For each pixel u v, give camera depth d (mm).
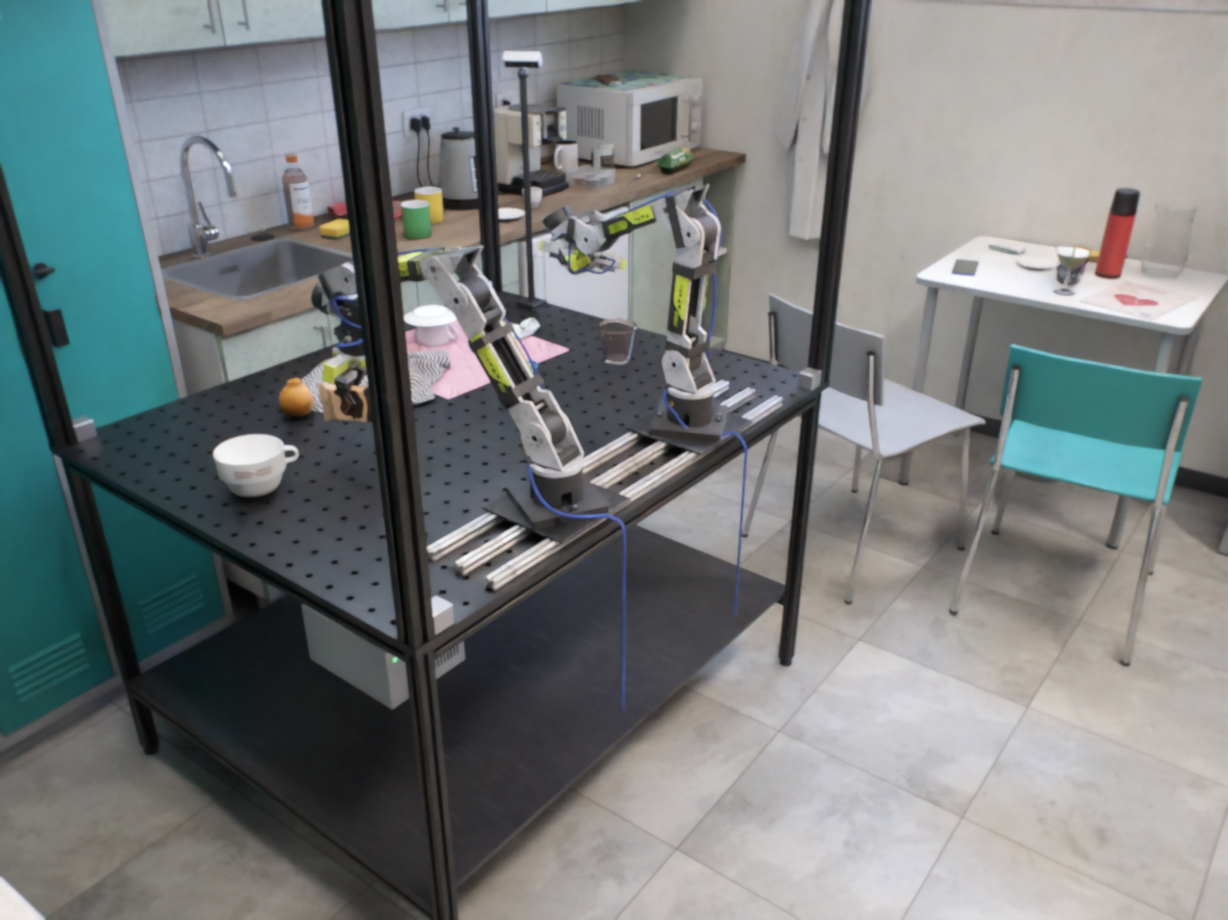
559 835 2265
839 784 2398
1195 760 2474
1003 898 2129
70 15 2092
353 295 1921
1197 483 3593
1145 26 3192
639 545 2863
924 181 3761
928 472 3717
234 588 3082
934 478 3678
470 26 2619
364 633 1627
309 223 3149
